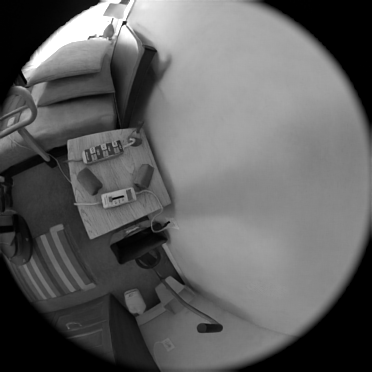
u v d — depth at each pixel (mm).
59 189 569
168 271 891
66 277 379
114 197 331
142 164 404
